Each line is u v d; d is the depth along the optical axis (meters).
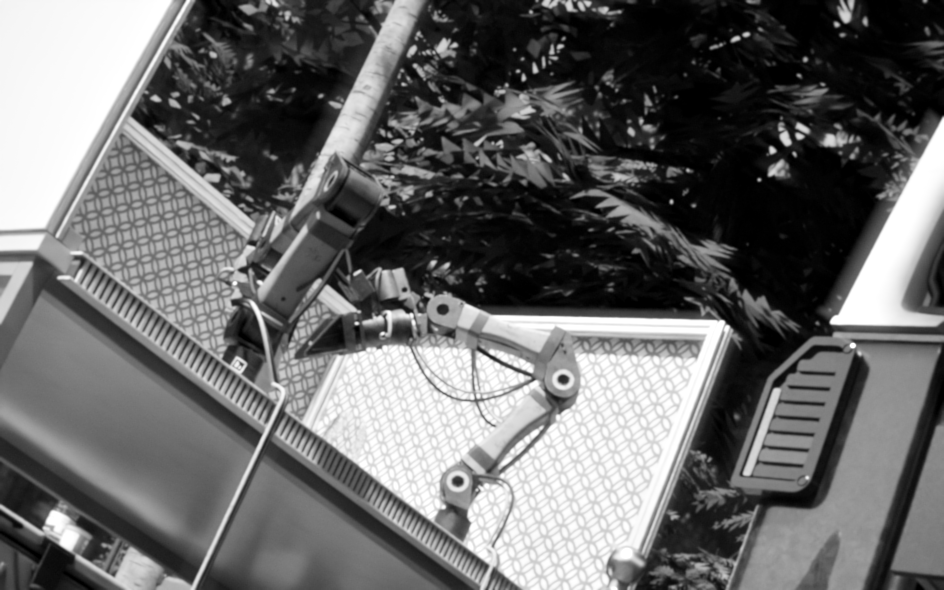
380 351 4.162
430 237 9.428
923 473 1.887
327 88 10.669
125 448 3.157
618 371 3.649
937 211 2.263
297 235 2.821
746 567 2.107
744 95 9.443
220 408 2.616
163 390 2.722
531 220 10.128
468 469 3.071
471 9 10.670
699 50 12.010
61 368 2.853
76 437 3.240
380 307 3.173
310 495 2.783
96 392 2.896
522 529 3.565
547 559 3.478
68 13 2.737
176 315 3.888
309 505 2.987
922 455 2.072
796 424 2.155
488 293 10.949
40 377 2.961
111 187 3.758
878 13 11.451
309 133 11.062
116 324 2.480
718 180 10.760
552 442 3.651
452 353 4.000
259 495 3.063
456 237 9.536
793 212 10.489
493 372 3.881
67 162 2.442
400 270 3.224
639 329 3.635
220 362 2.566
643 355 3.630
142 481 3.336
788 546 2.086
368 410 4.069
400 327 3.173
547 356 3.141
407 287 3.210
